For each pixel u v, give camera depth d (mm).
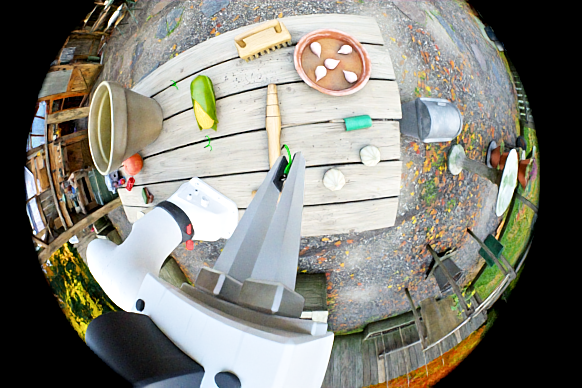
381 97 307
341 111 335
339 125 345
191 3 814
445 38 553
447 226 1168
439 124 542
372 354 1421
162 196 492
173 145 422
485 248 650
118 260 139
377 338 1733
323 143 364
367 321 1899
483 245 703
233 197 441
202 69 345
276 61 318
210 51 322
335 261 1471
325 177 365
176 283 1804
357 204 395
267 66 324
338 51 283
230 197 442
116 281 108
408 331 1548
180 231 333
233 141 392
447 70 703
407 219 1216
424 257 1330
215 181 434
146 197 470
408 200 1171
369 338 1794
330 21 260
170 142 420
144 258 188
